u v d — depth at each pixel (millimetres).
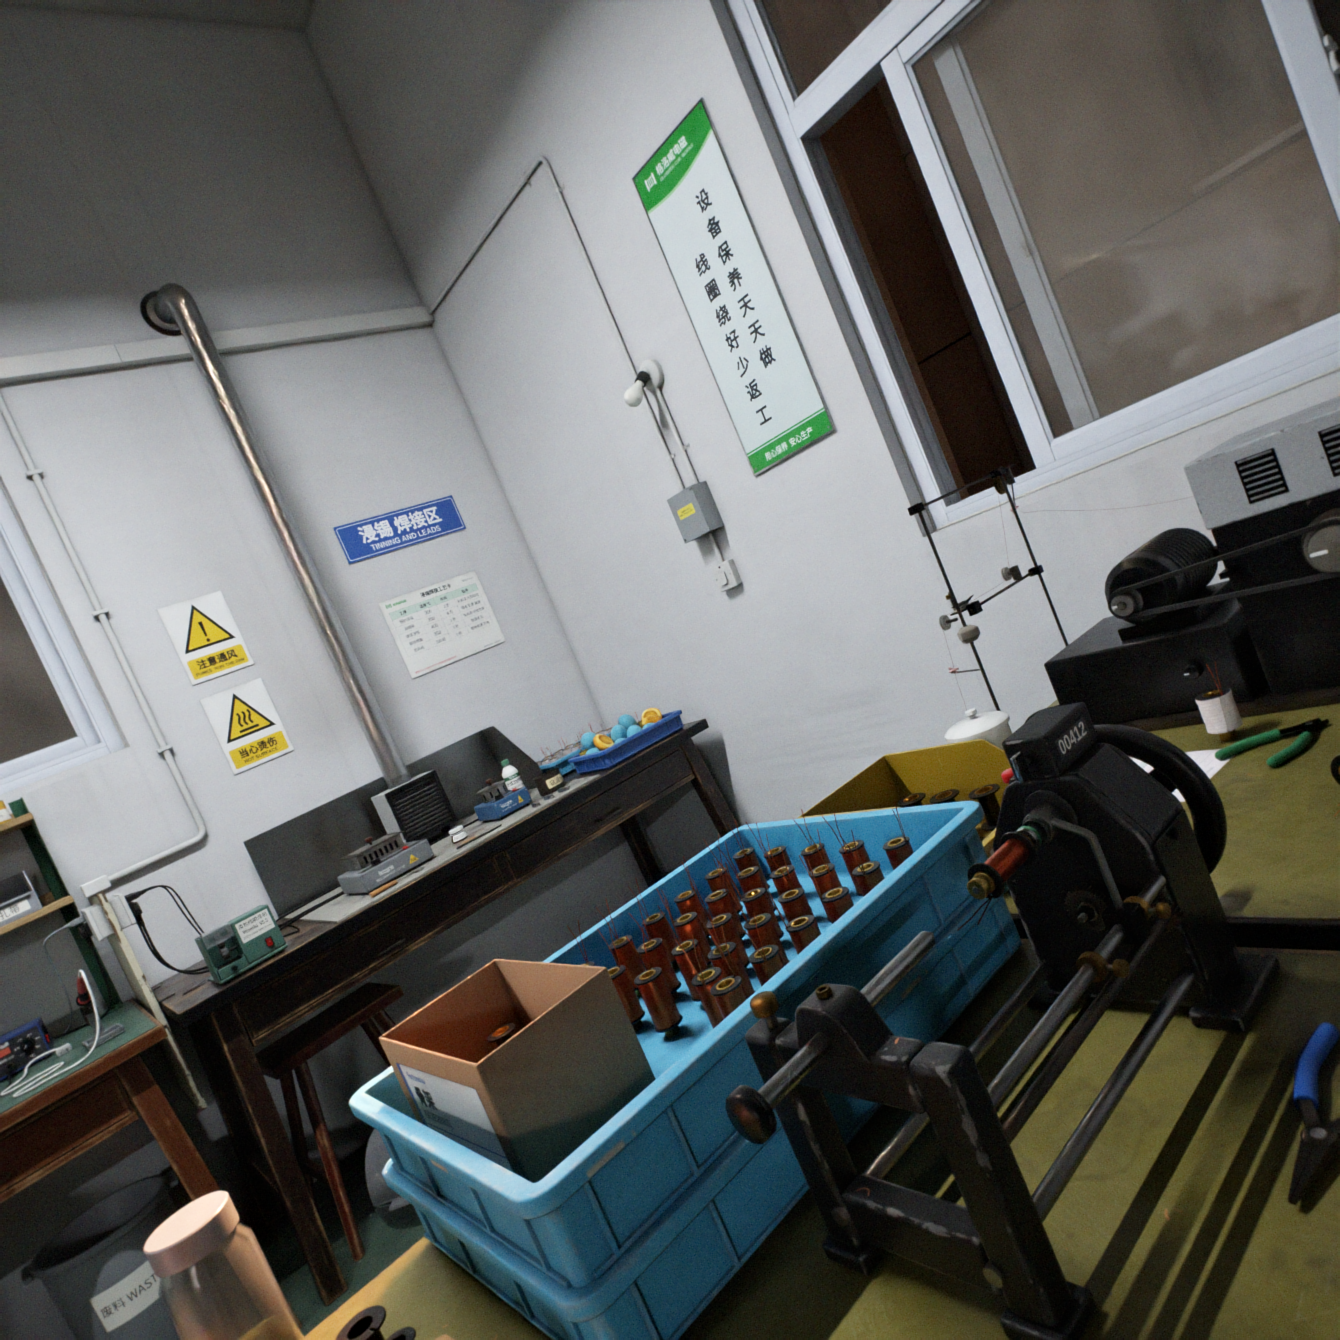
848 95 2139
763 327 2449
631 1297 577
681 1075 615
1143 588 1254
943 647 2407
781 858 1016
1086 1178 583
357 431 3349
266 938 2249
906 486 2330
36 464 2728
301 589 2941
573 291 2950
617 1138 578
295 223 3358
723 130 2328
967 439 3948
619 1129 580
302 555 2938
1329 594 1098
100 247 2947
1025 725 733
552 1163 670
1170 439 1833
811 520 2576
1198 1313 468
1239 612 1222
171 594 2879
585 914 3530
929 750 1226
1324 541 1036
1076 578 2077
